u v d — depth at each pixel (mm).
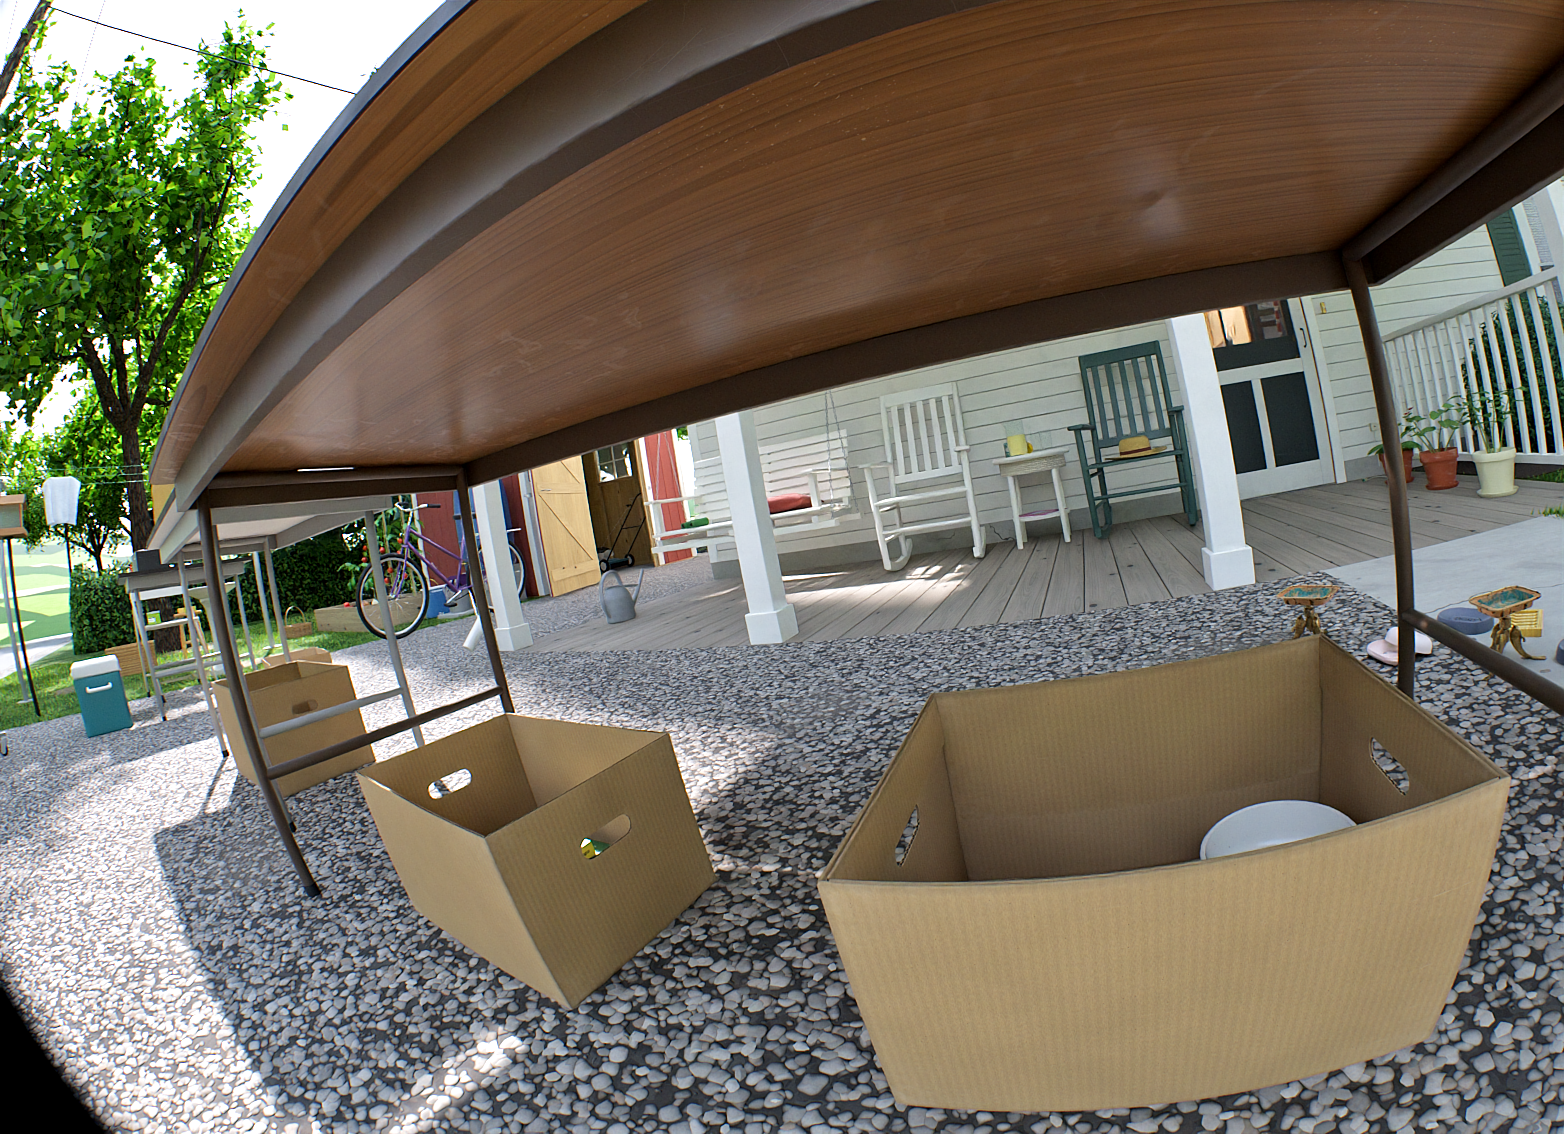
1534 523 1336
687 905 637
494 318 447
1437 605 1069
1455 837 225
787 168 343
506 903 427
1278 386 3495
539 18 166
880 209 429
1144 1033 273
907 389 4173
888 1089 339
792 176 354
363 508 1037
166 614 3488
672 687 1729
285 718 898
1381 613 1149
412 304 365
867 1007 319
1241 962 258
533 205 302
